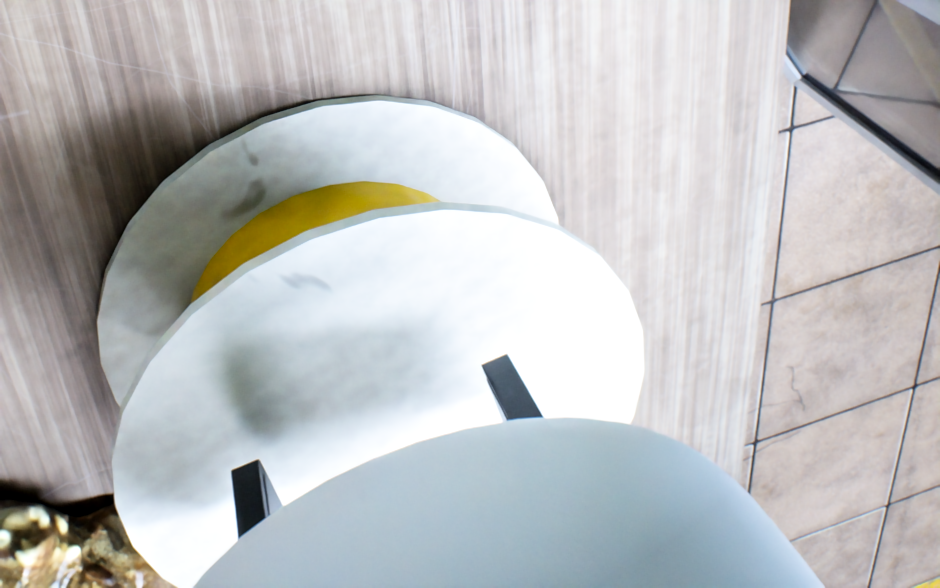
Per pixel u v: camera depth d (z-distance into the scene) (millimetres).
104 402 183
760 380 1545
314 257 139
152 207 166
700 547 91
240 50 161
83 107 159
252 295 139
